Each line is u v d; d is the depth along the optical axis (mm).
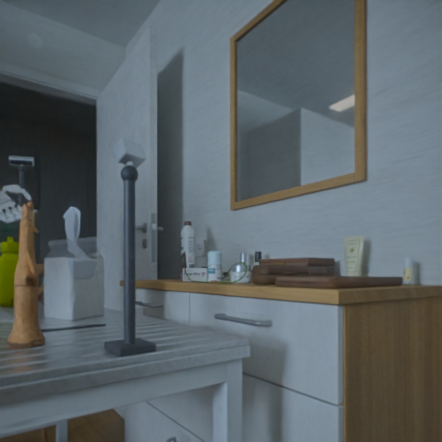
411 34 929
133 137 1841
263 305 788
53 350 538
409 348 775
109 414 2055
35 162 3788
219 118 1613
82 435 1791
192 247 1495
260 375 796
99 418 1999
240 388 629
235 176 1497
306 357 691
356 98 1035
